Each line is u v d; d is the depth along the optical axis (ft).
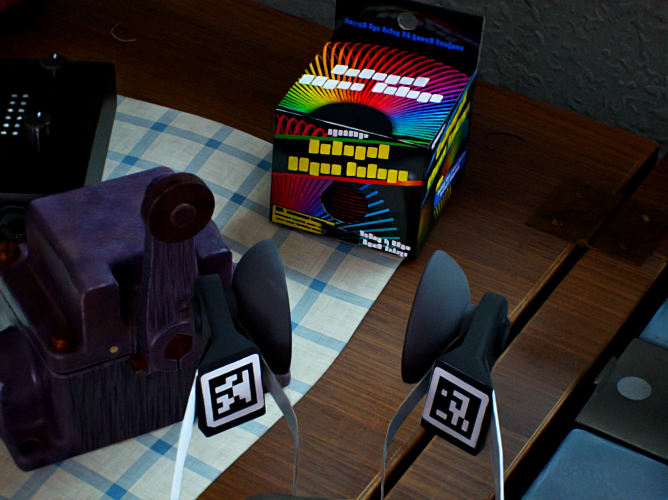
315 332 2.416
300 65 2.957
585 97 3.092
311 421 2.282
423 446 2.306
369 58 2.605
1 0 2.880
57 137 2.508
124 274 2.109
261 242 1.657
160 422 2.245
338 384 2.340
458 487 2.198
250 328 1.625
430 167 2.471
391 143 2.439
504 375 2.365
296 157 2.510
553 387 2.351
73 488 2.167
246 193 2.664
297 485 2.190
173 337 2.090
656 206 2.683
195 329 1.642
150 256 2.013
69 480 2.177
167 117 2.813
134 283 2.125
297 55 2.982
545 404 2.324
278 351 1.621
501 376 2.364
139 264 2.111
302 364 2.363
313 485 2.192
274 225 2.604
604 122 3.099
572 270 2.551
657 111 3.028
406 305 2.474
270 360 1.634
